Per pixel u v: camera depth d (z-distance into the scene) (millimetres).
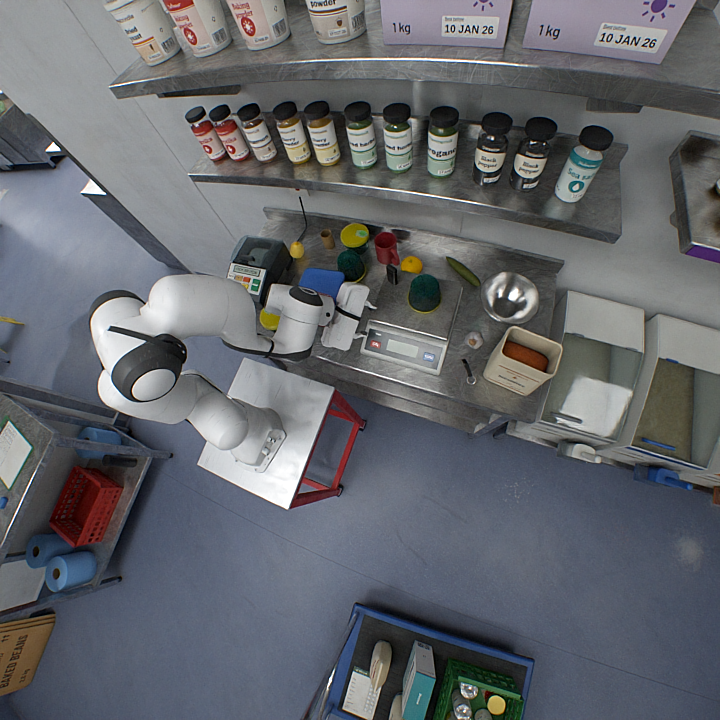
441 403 1332
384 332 1032
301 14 556
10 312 2989
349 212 1231
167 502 1919
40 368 2575
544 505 1558
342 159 799
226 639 1567
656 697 1138
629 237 837
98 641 1652
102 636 1661
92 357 2486
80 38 791
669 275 887
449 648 1262
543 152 557
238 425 716
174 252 2223
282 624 1559
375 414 1904
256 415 926
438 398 1342
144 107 1005
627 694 1169
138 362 417
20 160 4066
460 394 980
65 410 1712
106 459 1624
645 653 1215
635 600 1307
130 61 836
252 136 765
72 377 2453
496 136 601
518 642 1346
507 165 699
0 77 1019
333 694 1264
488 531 1566
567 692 1223
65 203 3573
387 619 1355
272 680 1457
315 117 667
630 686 1178
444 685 1165
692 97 317
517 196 661
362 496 1748
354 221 1228
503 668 1193
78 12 713
